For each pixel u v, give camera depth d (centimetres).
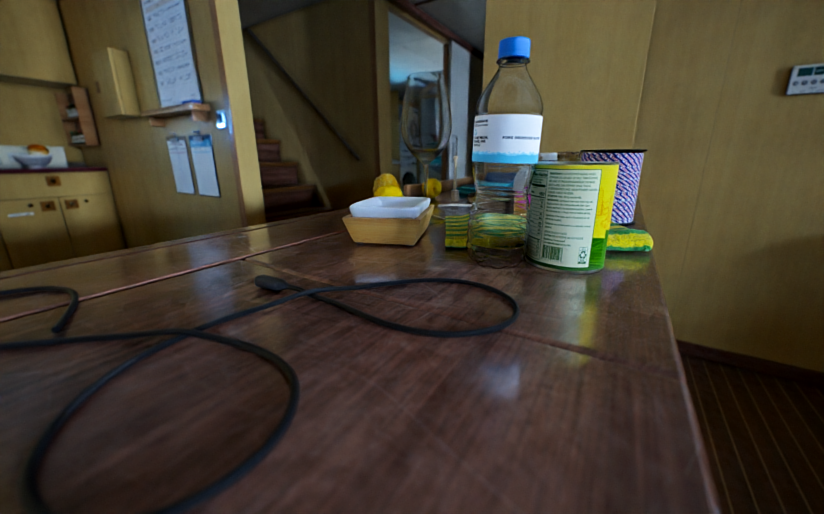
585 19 99.5
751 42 129.5
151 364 17.4
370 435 12.9
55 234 234.7
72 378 16.3
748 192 139.7
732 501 94.6
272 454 12.1
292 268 32.4
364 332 20.5
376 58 220.3
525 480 11.1
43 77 229.8
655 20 142.9
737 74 133.5
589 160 52.3
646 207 159.8
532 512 10.1
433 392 15.2
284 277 29.9
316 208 270.8
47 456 12.0
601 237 30.3
